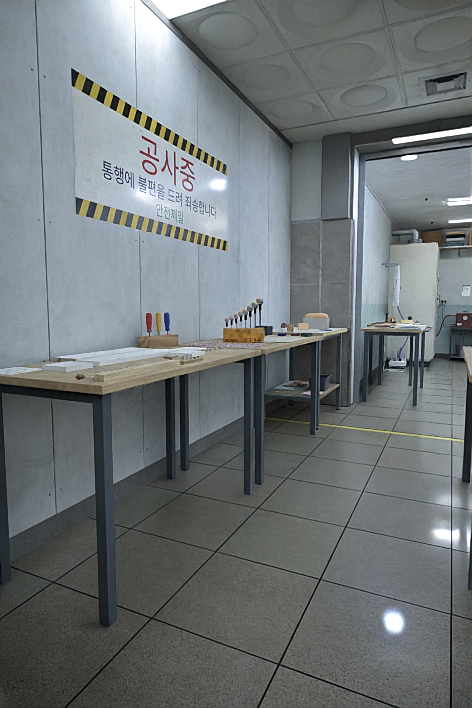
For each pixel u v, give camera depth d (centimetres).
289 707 113.0
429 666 125.9
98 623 142.9
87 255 207.2
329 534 198.8
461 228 850.1
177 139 269.1
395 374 669.3
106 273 219.0
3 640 135.6
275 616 146.2
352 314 450.6
